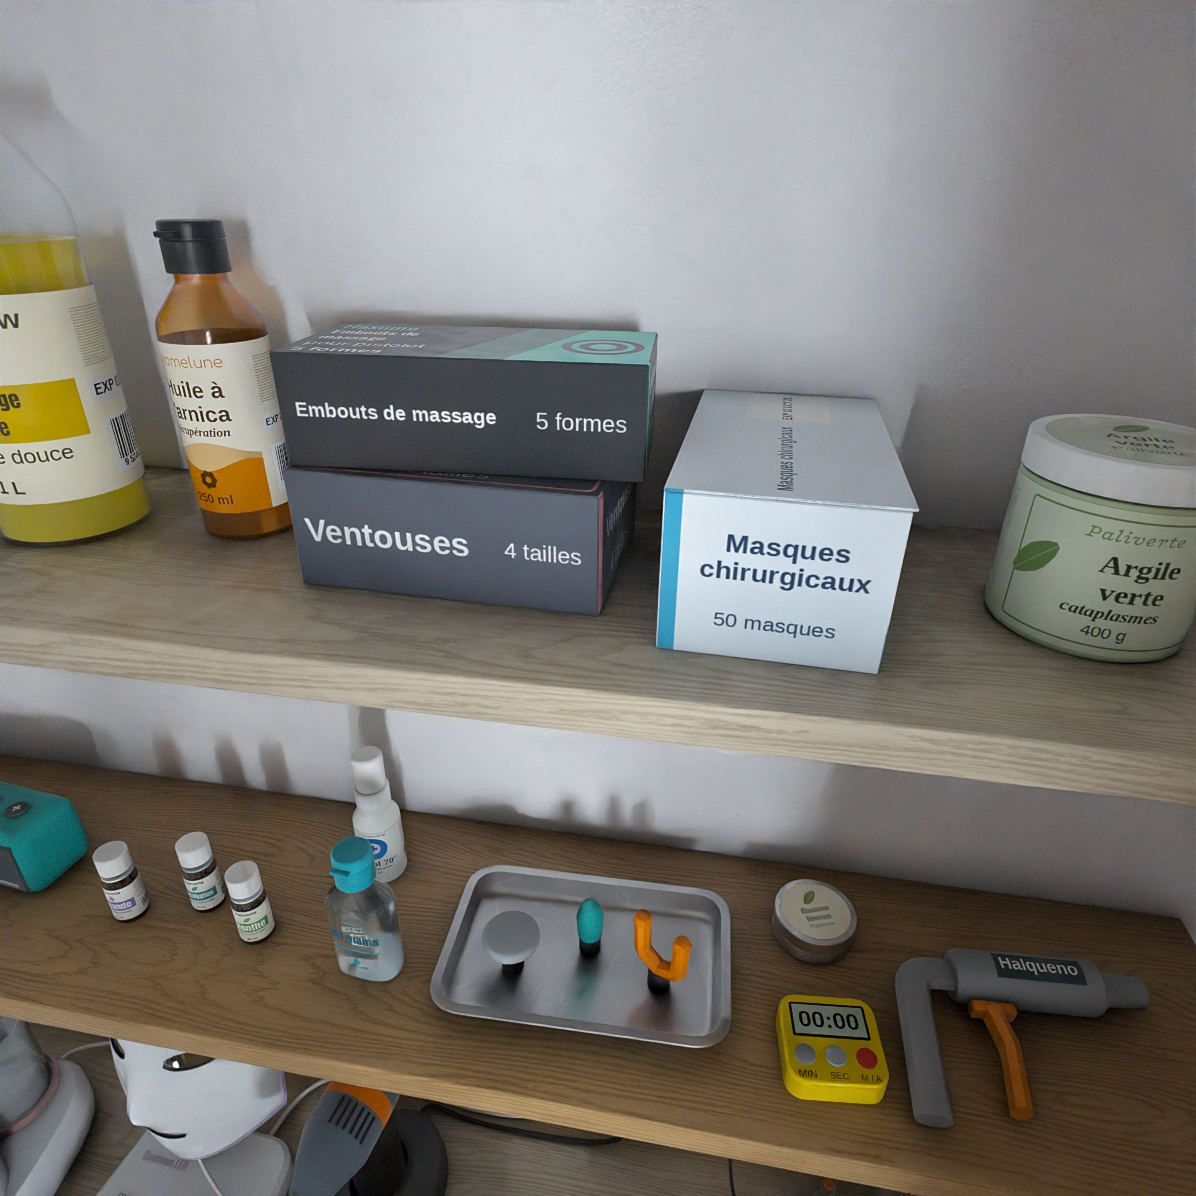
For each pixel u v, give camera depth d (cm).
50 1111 79.7
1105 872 62.8
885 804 63.4
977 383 47.5
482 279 49.7
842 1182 80.2
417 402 38.2
